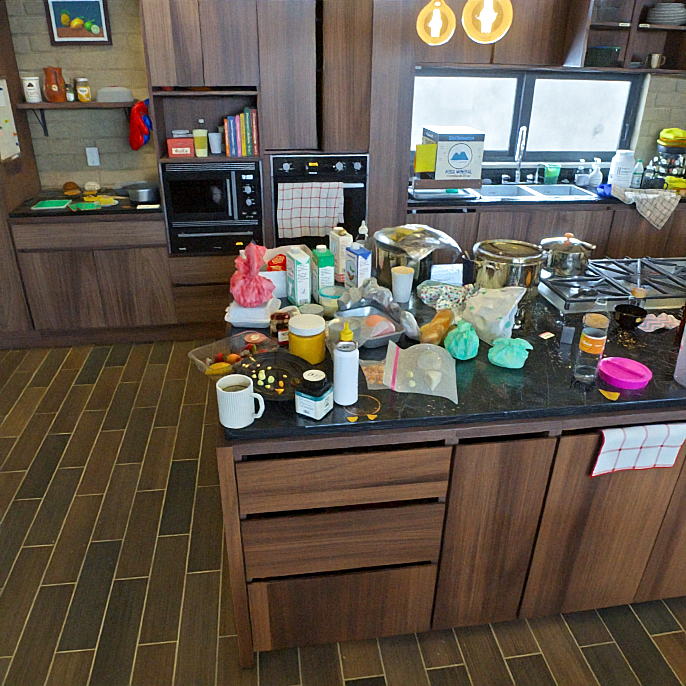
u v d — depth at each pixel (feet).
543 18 11.584
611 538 5.880
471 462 5.141
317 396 4.769
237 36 10.209
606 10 12.723
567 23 11.751
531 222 12.600
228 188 11.154
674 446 5.364
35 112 12.103
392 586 5.726
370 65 10.726
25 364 11.788
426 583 5.778
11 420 9.991
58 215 11.142
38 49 11.588
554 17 11.602
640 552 6.053
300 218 11.574
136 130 10.739
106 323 12.307
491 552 5.709
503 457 5.168
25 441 9.459
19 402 10.509
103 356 12.145
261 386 5.195
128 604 6.683
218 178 11.202
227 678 5.898
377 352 5.998
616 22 12.867
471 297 7.067
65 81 11.925
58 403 10.502
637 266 8.431
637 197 12.821
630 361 5.692
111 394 10.808
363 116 11.064
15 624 6.395
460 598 5.959
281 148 11.182
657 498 5.712
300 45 10.418
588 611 6.662
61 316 12.057
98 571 7.105
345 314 6.560
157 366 11.790
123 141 12.614
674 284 7.879
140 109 10.707
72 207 11.352
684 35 12.575
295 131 11.078
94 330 12.506
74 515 7.965
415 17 10.464
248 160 11.196
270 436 4.799
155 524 7.847
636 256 13.345
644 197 12.761
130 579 7.008
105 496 8.324
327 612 5.766
